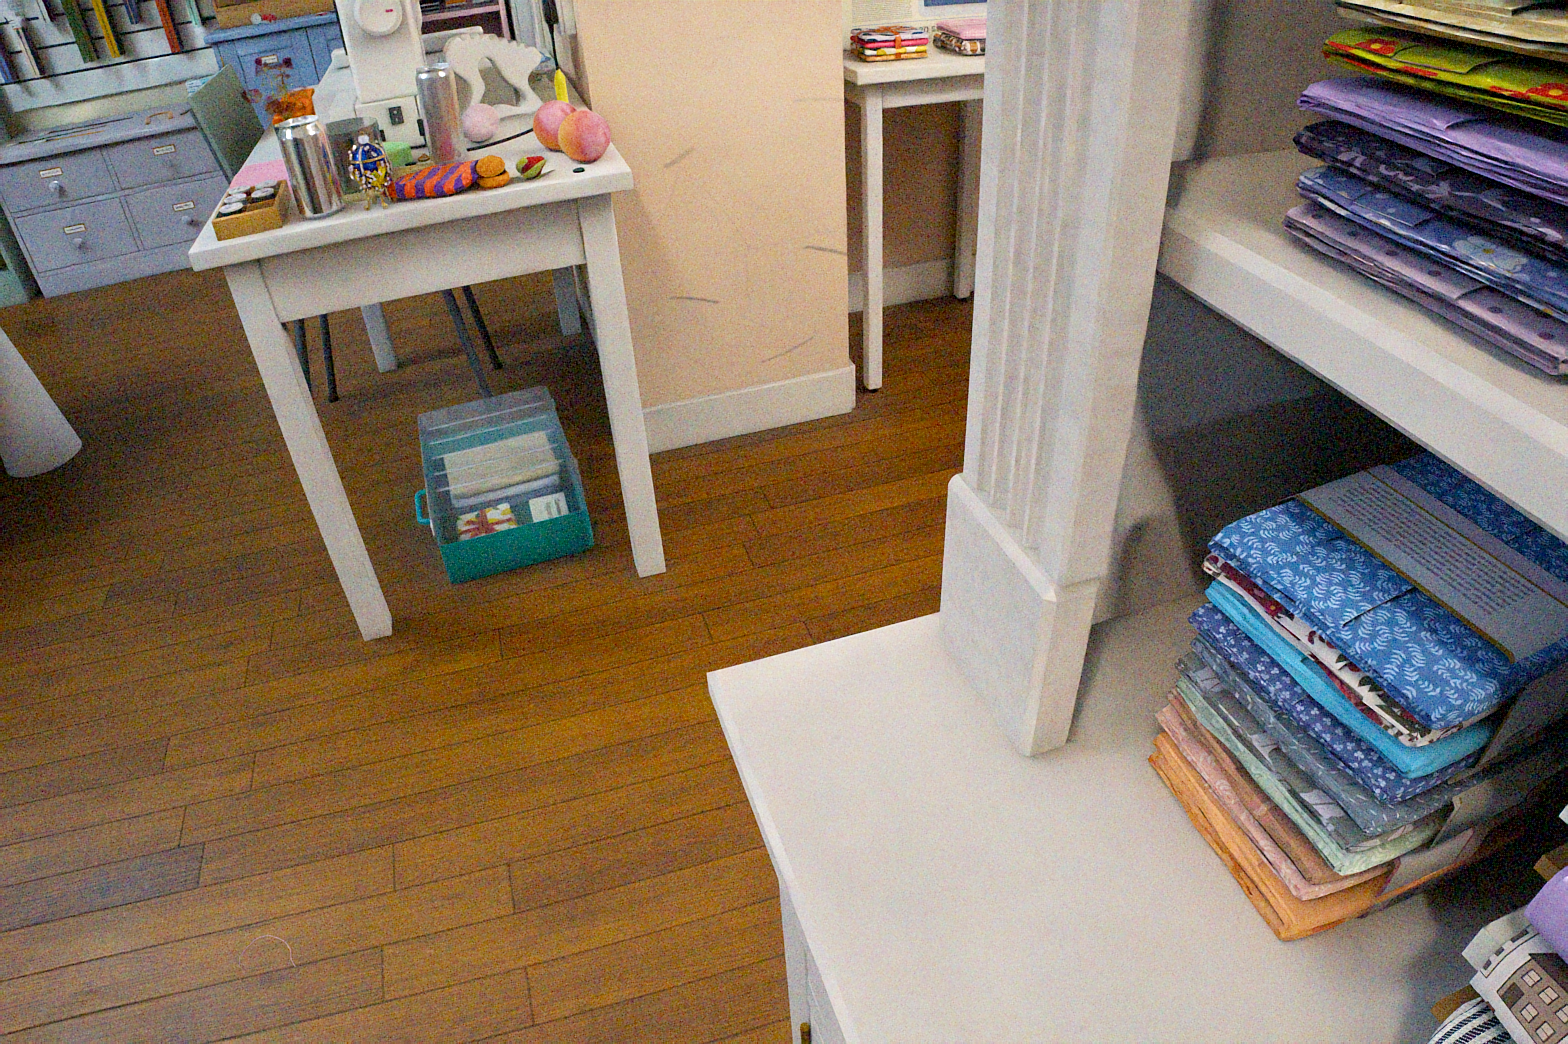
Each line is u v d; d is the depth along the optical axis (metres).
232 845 1.314
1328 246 0.258
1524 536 0.310
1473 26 0.194
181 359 2.699
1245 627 0.326
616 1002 1.114
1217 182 0.325
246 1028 1.087
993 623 0.419
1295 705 0.309
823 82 1.781
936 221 2.574
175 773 1.427
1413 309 0.237
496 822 1.341
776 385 2.105
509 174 1.358
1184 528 0.469
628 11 1.610
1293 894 0.323
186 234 3.300
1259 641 0.322
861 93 1.885
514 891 1.247
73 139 3.061
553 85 1.851
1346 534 0.314
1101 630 0.487
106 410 2.468
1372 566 0.302
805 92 1.782
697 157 1.793
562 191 1.316
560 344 2.582
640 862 1.278
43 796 1.391
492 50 1.558
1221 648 0.338
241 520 1.994
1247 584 0.321
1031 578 0.377
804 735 0.444
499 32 3.641
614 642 1.635
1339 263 0.263
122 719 1.525
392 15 1.381
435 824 1.340
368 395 2.419
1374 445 0.483
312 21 3.042
